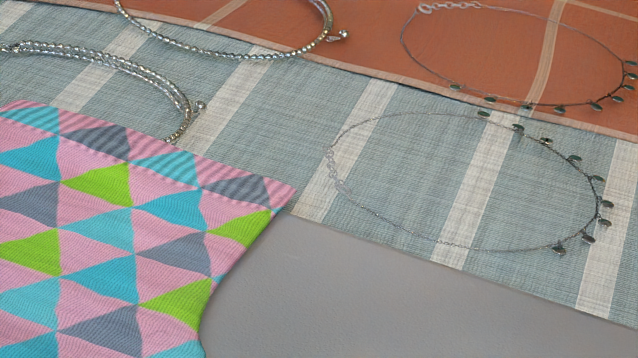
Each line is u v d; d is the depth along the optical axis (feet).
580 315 1.286
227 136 1.474
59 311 1.163
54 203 1.285
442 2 1.808
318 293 1.252
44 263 1.211
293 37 1.671
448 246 1.372
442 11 1.790
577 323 1.275
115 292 1.194
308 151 1.475
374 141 1.512
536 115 1.606
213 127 1.484
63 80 1.515
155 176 1.346
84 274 1.208
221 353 1.165
